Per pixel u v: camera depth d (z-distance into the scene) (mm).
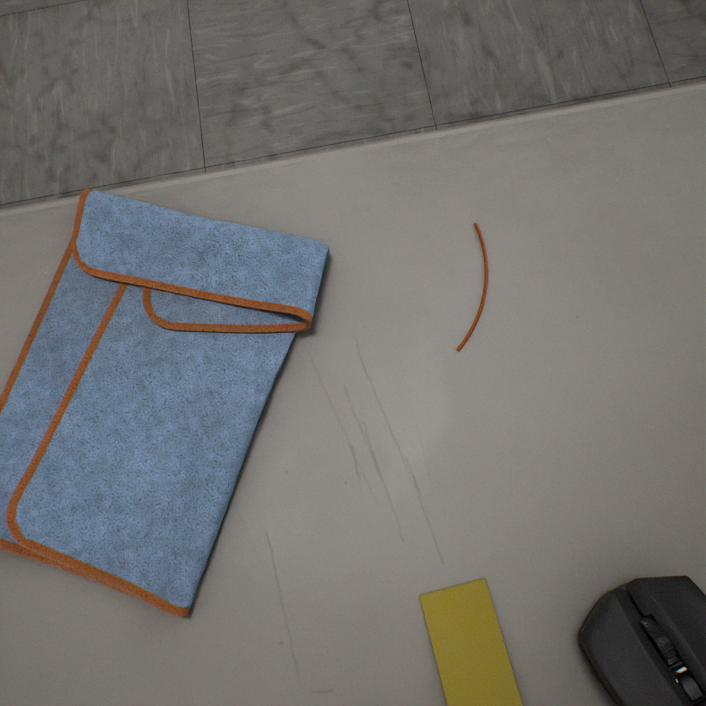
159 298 333
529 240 336
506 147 352
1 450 321
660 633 256
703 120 349
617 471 302
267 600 296
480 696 276
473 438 310
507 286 330
